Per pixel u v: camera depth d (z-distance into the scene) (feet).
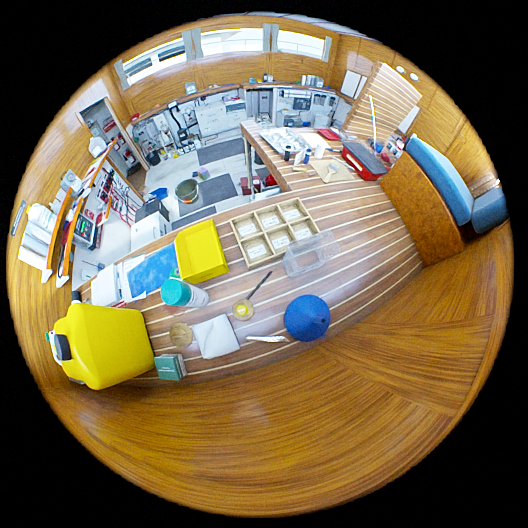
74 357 0.424
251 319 1.643
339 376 0.768
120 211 4.128
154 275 1.762
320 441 0.307
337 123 7.013
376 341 0.932
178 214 6.126
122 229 4.276
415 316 0.834
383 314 1.353
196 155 7.329
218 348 1.422
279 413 0.617
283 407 0.668
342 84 4.389
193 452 0.313
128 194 4.660
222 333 1.457
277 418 0.574
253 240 1.871
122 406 0.668
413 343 0.577
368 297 1.689
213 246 1.860
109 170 3.334
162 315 1.636
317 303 1.553
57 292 1.173
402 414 0.206
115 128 4.066
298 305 1.571
